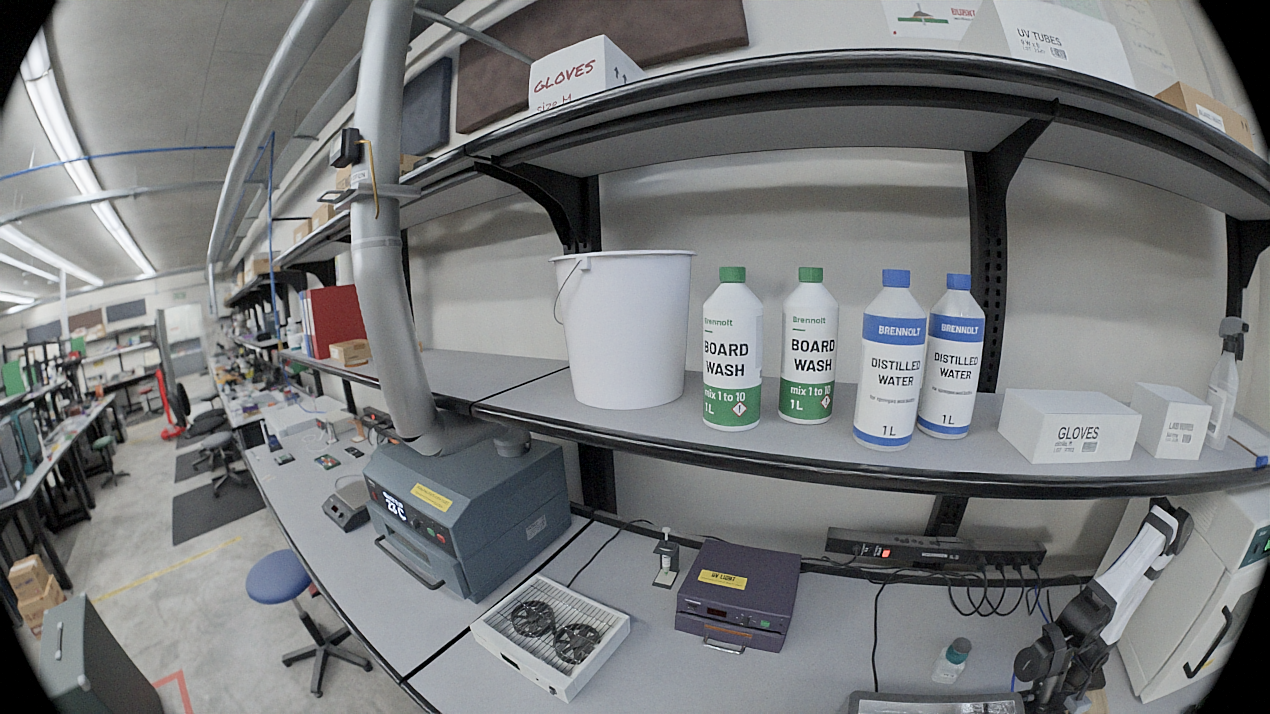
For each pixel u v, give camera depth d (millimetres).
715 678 574
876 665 515
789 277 885
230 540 1639
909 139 532
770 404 650
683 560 941
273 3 734
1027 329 604
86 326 2608
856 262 798
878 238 760
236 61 941
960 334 402
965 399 412
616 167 862
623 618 691
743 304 510
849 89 387
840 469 416
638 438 551
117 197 1067
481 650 643
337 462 1458
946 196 653
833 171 774
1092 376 510
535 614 727
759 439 517
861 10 612
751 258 921
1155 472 180
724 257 954
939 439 440
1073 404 309
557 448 1028
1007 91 270
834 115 495
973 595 589
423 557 823
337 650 1088
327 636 1204
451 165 699
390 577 828
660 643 676
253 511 2031
